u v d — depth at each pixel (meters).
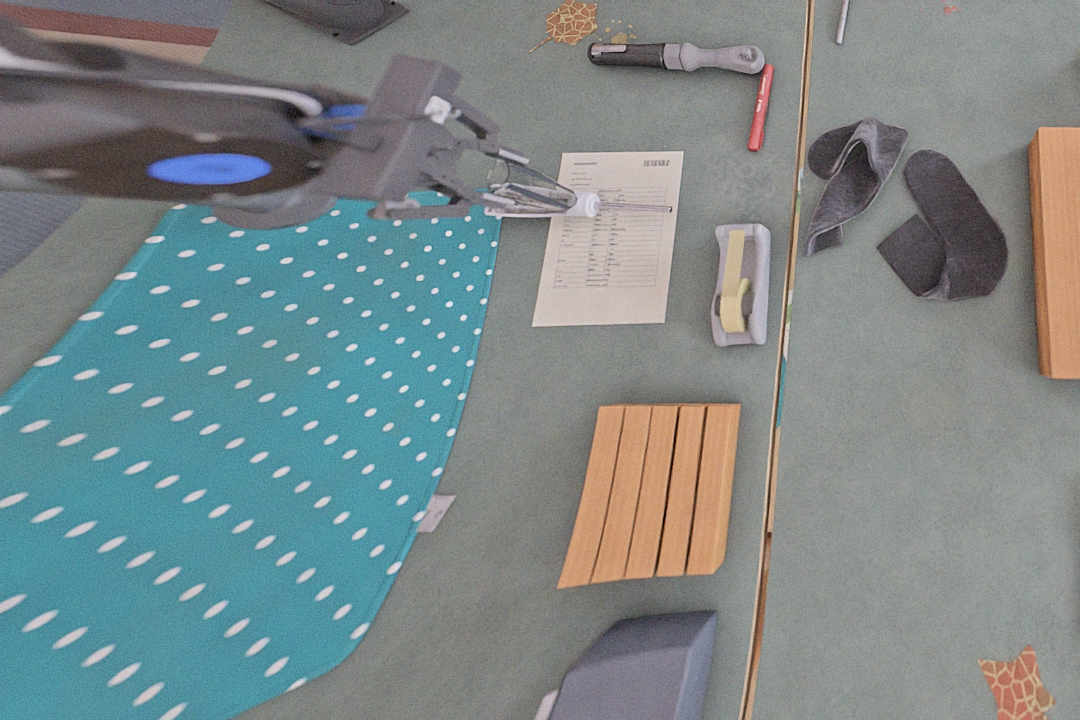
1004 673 0.658
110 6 1.679
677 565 0.646
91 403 0.736
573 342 0.747
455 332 0.747
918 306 0.769
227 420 0.726
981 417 0.732
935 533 0.694
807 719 0.646
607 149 0.823
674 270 0.776
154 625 0.686
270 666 0.672
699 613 0.661
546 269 0.772
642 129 0.832
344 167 0.482
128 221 0.787
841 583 0.678
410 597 0.679
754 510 0.697
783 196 0.808
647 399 0.730
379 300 0.758
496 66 0.855
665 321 0.757
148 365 0.743
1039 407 0.737
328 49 0.854
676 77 0.857
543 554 0.683
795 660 0.658
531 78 0.851
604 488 0.665
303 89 0.477
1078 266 0.715
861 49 0.878
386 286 0.763
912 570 0.683
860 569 0.682
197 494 0.710
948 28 0.892
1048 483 0.713
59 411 0.735
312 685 0.669
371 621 0.675
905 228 0.792
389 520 0.695
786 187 0.812
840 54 0.875
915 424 0.728
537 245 0.782
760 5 0.895
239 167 0.467
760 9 0.893
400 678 0.665
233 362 0.742
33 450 0.727
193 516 0.705
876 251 0.789
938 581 0.681
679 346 0.749
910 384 0.741
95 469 0.720
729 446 0.690
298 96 0.482
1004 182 0.822
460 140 0.613
